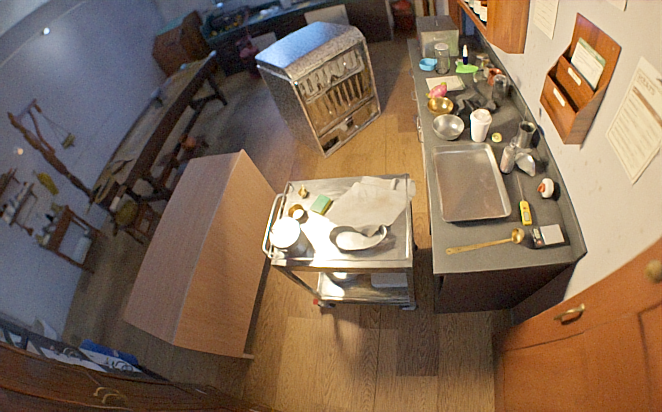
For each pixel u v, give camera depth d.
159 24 3.804
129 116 3.462
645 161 0.398
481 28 1.063
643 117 0.385
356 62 2.087
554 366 0.596
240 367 1.563
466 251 0.880
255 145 2.908
